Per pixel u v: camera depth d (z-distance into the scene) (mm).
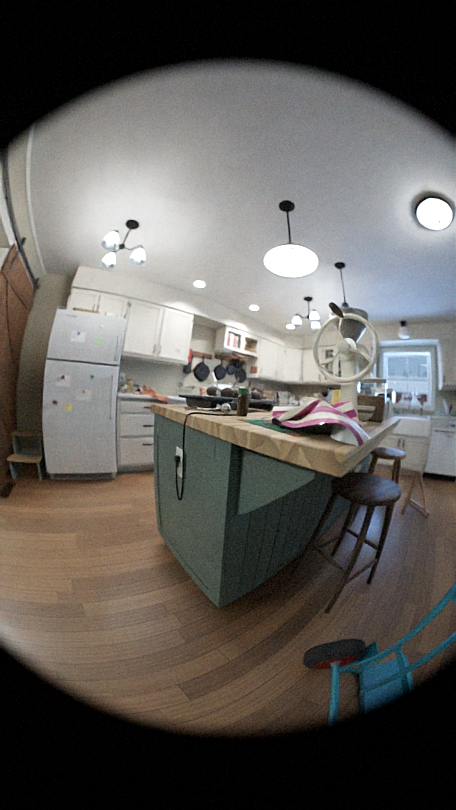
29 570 321
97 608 355
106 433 1622
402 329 2263
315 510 890
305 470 360
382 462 2374
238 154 533
